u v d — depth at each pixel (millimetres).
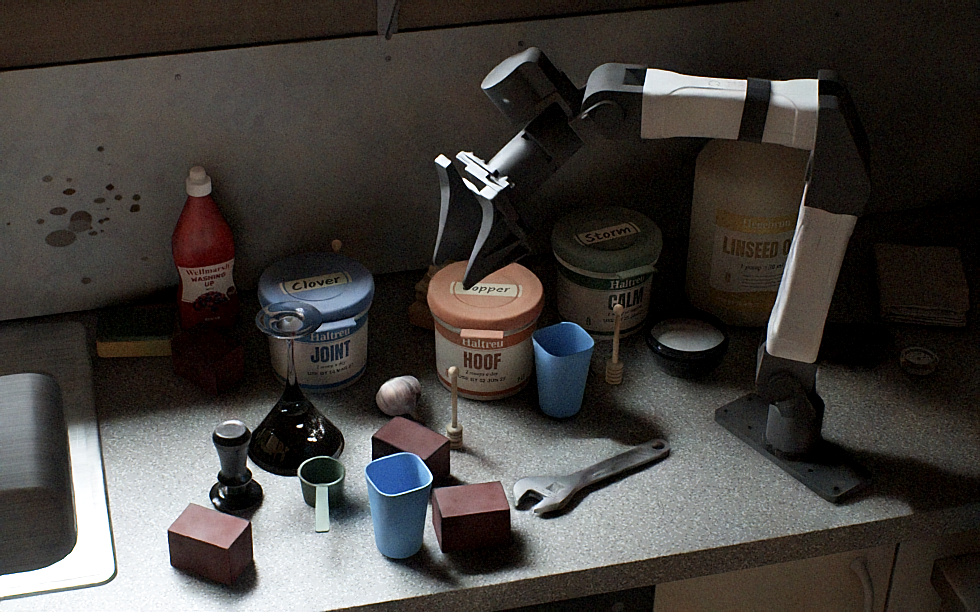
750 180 2203
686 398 2180
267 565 1918
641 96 1848
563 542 1956
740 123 1854
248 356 2241
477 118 2308
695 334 2240
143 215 2263
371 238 2366
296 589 1887
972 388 2205
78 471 2041
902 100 2458
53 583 1882
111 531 1955
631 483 2043
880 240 2496
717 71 2360
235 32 2165
